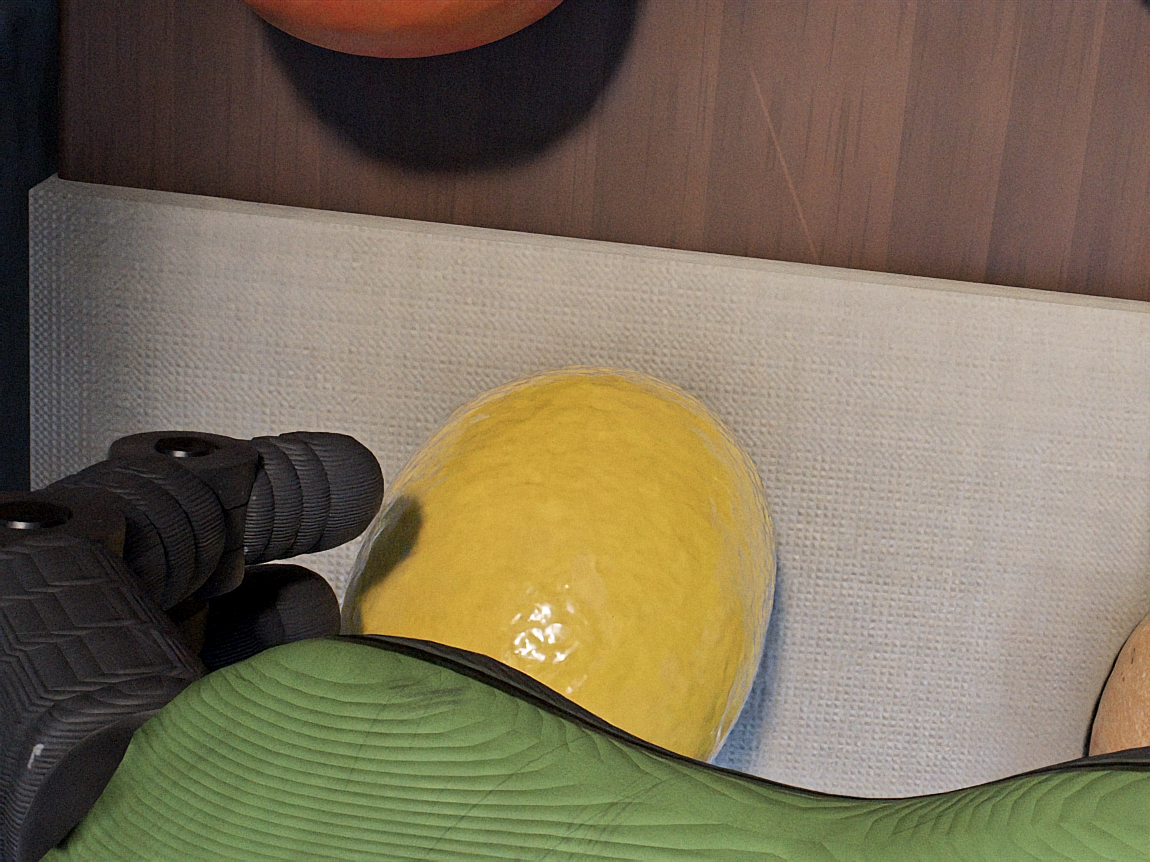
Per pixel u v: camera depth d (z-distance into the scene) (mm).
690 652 219
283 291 275
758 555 240
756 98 281
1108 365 288
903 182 286
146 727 114
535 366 280
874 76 281
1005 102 284
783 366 283
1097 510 292
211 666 189
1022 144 286
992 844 100
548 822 105
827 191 286
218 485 177
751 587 235
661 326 281
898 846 103
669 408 244
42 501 156
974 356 286
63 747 119
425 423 279
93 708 121
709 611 223
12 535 148
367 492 194
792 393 284
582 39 276
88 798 113
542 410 235
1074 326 287
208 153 277
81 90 273
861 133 283
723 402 283
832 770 301
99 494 162
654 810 106
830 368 284
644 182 283
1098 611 297
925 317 284
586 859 103
